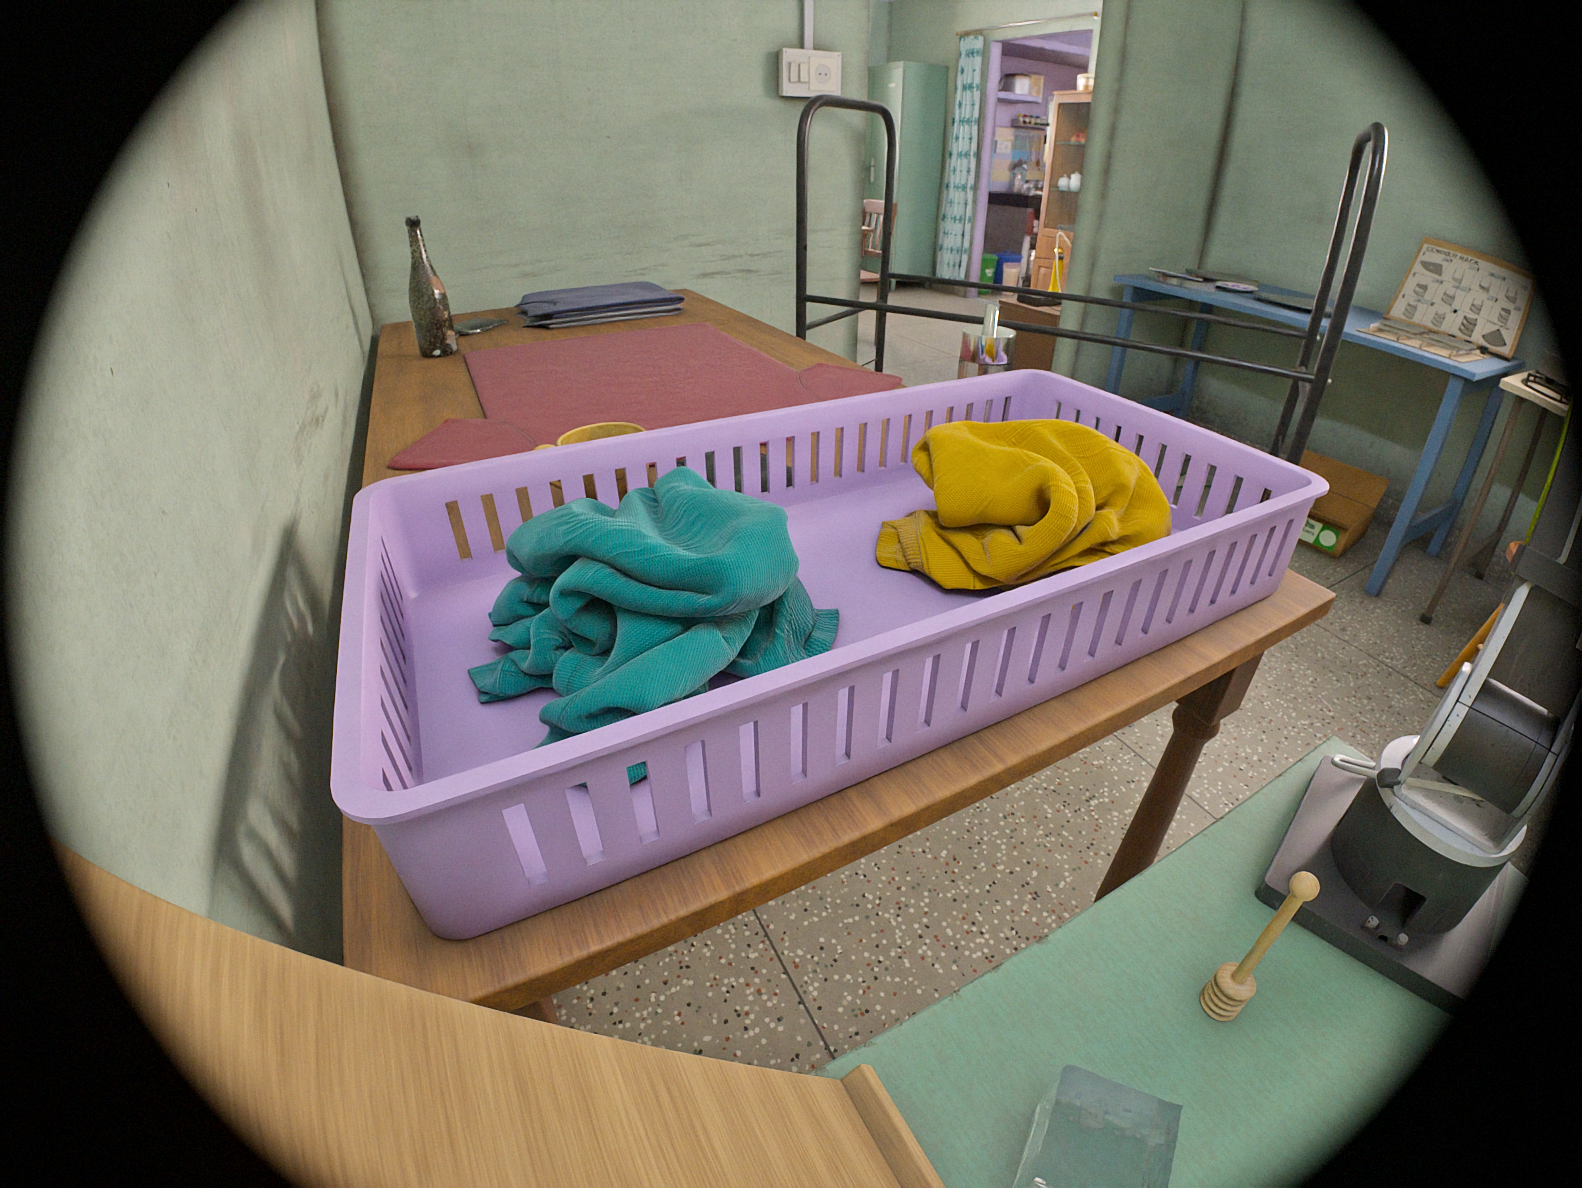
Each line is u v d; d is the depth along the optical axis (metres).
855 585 0.578
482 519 0.561
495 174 1.567
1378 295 2.252
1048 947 0.356
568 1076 0.158
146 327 0.296
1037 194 6.445
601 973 0.326
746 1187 0.177
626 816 0.323
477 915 0.308
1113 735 1.530
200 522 0.329
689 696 0.438
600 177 1.681
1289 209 2.451
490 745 0.420
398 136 1.433
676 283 1.899
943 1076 0.302
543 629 0.448
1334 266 1.459
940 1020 0.325
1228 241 2.714
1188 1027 0.314
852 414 0.686
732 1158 0.183
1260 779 1.404
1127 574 0.434
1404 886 0.354
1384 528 2.403
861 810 0.388
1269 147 2.441
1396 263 2.160
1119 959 0.348
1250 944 0.350
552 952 0.314
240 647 0.347
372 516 0.472
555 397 1.019
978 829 1.319
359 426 1.013
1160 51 2.256
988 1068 0.304
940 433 0.573
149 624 0.250
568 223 1.698
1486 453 2.047
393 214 1.504
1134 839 0.774
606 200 1.714
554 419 0.935
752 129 1.792
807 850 0.366
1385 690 1.632
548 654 0.444
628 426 0.728
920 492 0.734
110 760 0.195
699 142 1.748
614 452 0.588
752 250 1.956
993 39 5.023
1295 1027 0.307
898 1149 0.259
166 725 0.244
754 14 1.650
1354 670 1.704
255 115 0.605
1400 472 2.341
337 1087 0.105
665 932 0.333
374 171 1.443
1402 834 0.324
